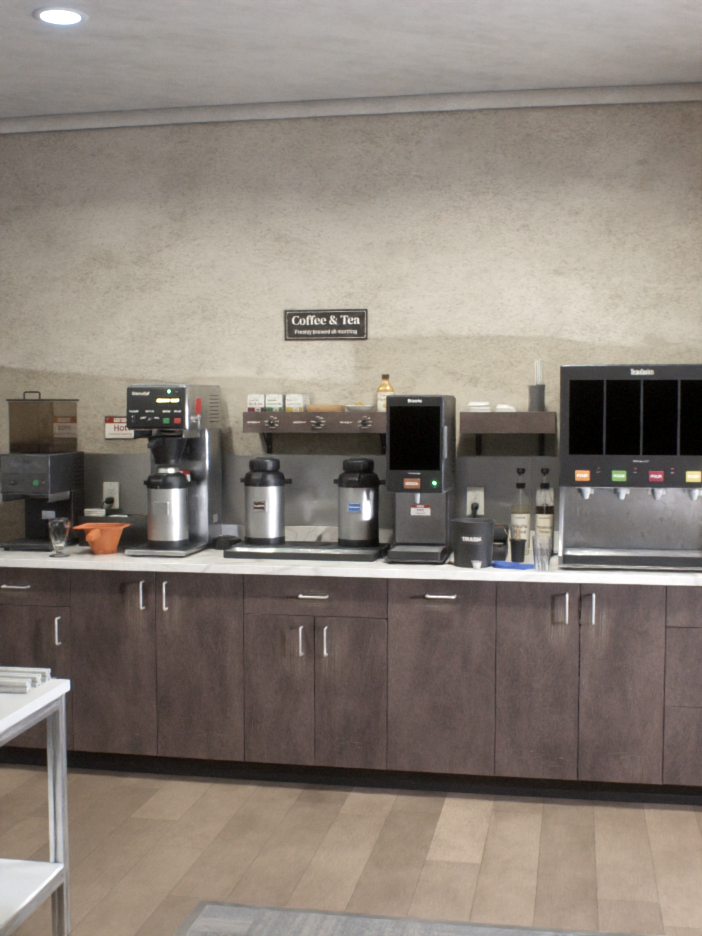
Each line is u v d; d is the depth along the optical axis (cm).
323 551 457.6
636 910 335.0
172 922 328.0
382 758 435.1
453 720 429.3
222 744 446.7
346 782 447.7
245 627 442.4
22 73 449.8
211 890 350.2
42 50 420.5
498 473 488.0
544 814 415.5
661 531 437.8
